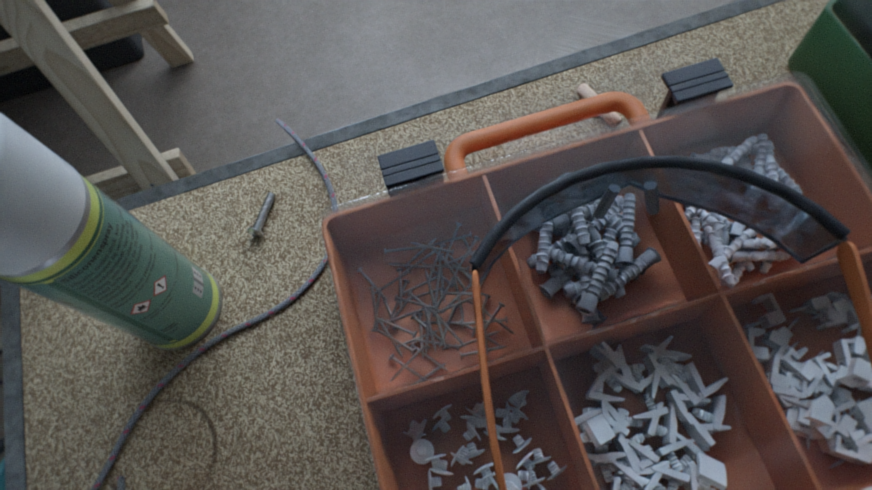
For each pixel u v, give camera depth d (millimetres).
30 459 327
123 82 1149
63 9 1018
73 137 1110
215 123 1092
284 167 384
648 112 375
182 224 374
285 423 322
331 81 1105
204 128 1090
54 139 1112
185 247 368
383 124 390
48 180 214
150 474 318
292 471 312
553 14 1117
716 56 386
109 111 714
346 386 326
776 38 387
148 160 784
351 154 383
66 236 226
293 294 346
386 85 1090
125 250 259
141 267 272
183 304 312
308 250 360
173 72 1147
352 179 376
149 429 327
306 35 1152
